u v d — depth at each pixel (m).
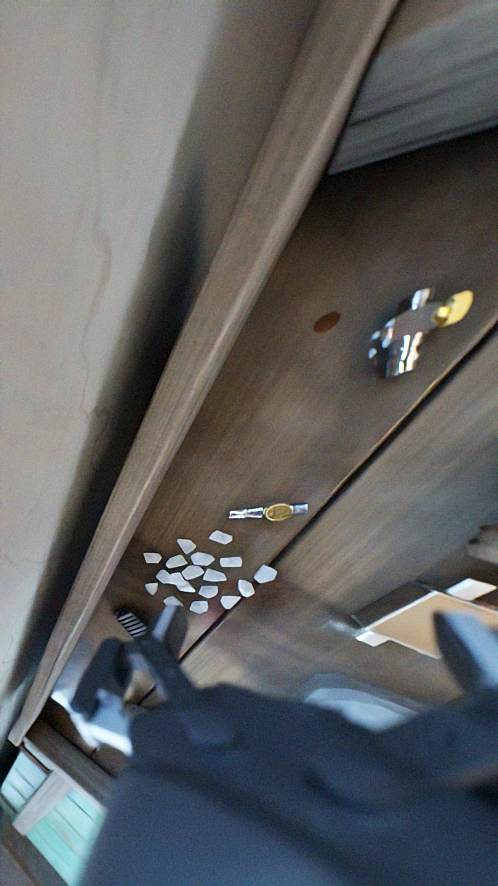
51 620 0.564
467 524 0.180
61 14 0.086
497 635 0.078
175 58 0.127
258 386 0.219
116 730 0.104
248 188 0.143
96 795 0.474
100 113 0.112
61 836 0.777
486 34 0.110
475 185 0.144
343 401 0.195
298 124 0.128
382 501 0.199
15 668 0.516
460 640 0.078
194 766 0.078
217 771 0.074
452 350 0.163
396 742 0.061
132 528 0.284
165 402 0.197
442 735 0.060
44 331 0.148
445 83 0.124
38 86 0.091
